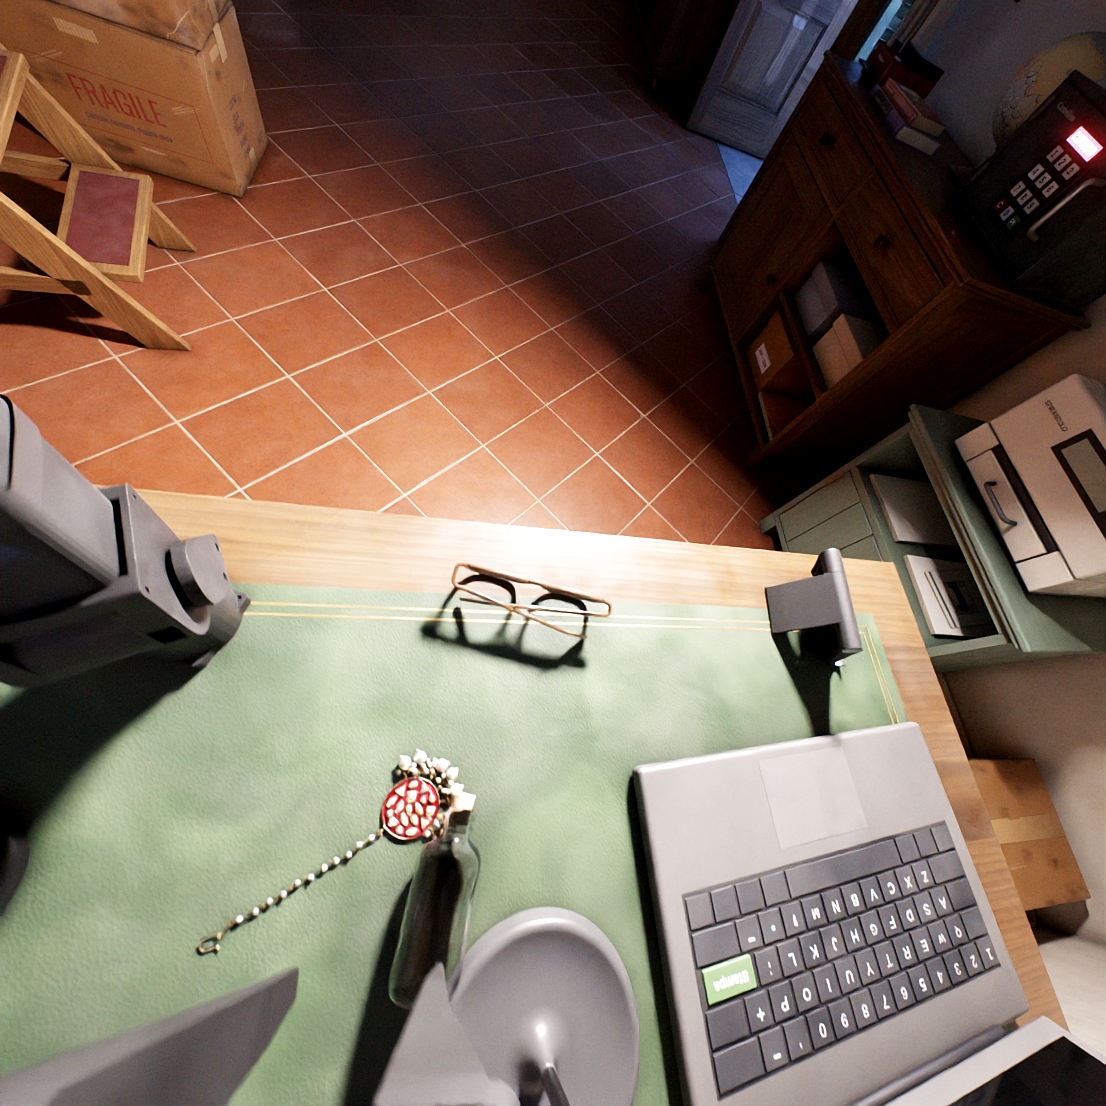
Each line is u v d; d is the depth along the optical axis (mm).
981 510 970
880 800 384
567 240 1923
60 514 148
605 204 2139
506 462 1356
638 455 1539
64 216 1008
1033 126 994
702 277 2146
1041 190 966
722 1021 282
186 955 235
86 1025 216
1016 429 914
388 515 368
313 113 1735
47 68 1165
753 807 346
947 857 381
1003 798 1047
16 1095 88
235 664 294
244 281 1324
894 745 412
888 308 1165
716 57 2507
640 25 3321
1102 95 889
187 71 1176
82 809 245
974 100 1418
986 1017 337
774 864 334
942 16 1444
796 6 2351
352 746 296
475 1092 86
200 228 1352
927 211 1066
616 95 2683
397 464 1239
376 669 319
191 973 233
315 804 277
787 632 449
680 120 2834
